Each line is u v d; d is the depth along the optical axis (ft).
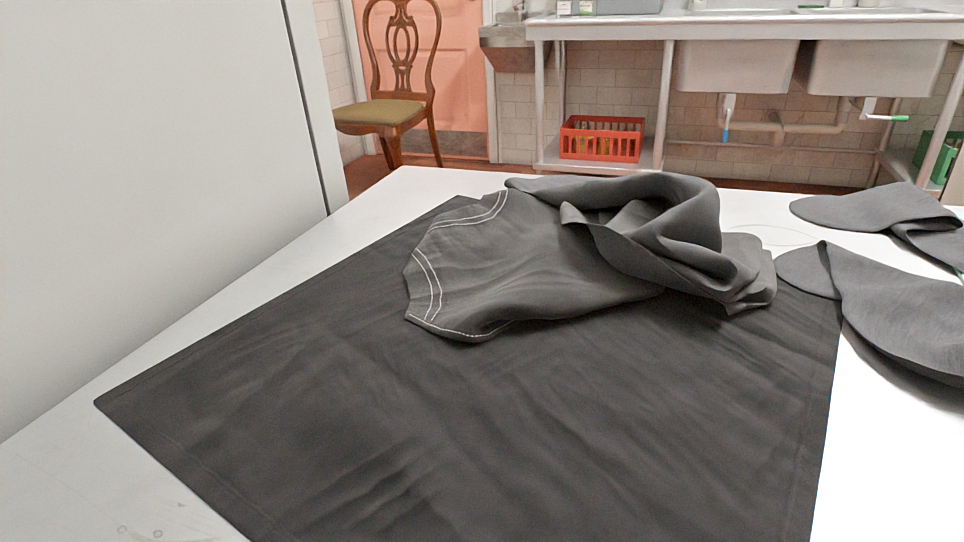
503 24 9.458
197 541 0.657
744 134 9.340
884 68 6.636
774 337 0.961
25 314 0.908
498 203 1.467
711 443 0.754
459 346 0.980
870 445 0.742
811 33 6.505
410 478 0.725
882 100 8.414
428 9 10.113
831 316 1.010
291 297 1.160
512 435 0.785
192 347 1.012
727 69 7.227
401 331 1.030
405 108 8.991
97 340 1.036
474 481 0.716
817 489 0.680
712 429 0.777
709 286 0.974
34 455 0.792
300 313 1.102
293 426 0.819
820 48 6.791
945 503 0.656
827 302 1.052
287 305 1.131
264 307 1.128
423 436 0.791
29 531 0.677
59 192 0.937
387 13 10.431
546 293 1.023
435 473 0.730
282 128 1.463
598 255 1.163
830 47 6.713
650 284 1.090
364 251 1.342
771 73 7.078
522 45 8.876
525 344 0.977
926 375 0.835
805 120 8.917
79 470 0.763
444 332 0.997
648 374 0.889
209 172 1.246
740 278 0.957
